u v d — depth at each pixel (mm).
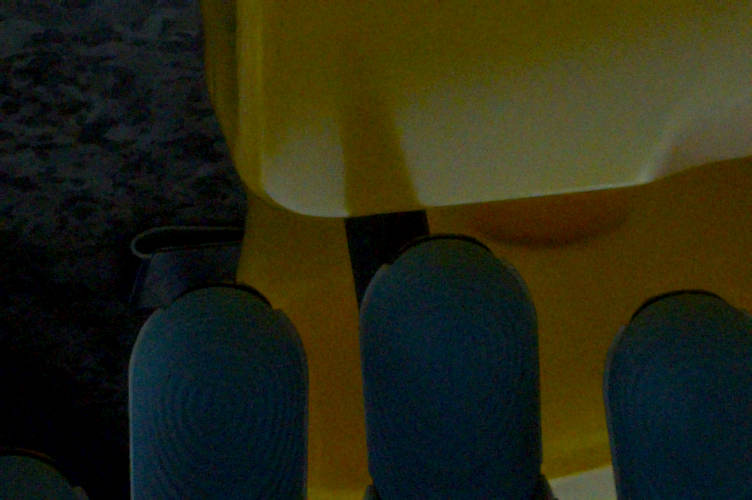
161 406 151
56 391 469
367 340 160
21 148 373
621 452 159
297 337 156
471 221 284
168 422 151
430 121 185
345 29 170
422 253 161
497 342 157
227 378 150
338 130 184
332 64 174
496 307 158
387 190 195
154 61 355
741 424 154
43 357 452
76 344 449
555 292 276
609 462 273
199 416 150
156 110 369
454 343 156
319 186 192
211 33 196
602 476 277
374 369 160
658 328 156
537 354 164
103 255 414
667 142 195
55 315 435
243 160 189
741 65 185
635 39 178
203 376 150
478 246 162
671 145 196
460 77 179
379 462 163
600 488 281
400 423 160
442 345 156
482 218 284
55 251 410
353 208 197
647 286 273
